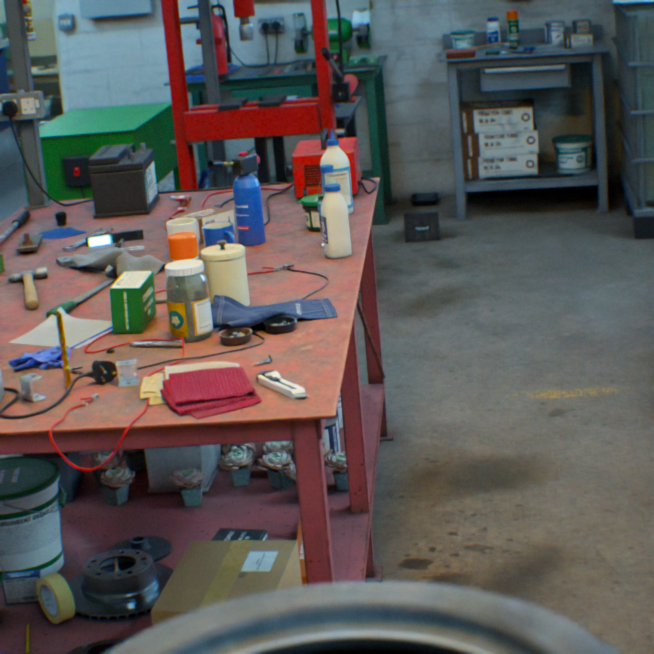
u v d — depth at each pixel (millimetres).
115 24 8585
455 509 4396
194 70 8179
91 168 4539
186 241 3300
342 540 3783
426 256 7364
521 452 4781
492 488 4521
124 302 3298
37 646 3354
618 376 5403
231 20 8499
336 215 3791
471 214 8188
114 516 4054
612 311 6195
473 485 4557
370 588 1398
